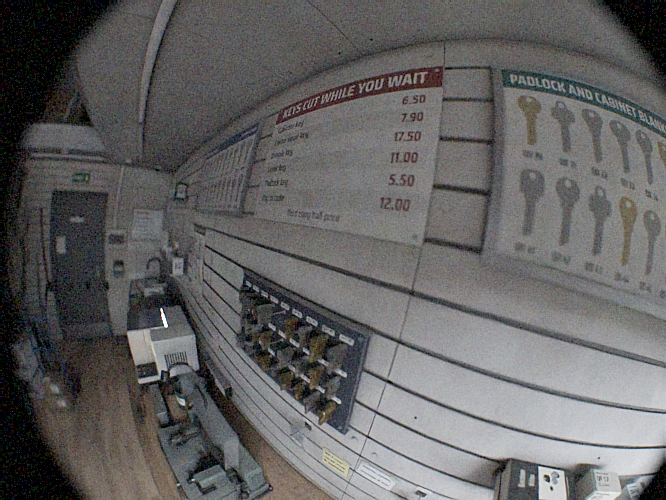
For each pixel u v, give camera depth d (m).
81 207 1.052
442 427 0.340
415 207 0.370
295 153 0.552
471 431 0.306
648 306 0.118
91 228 1.253
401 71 0.363
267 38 0.336
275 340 0.588
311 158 0.515
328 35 0.342
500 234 0.289
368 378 0.437
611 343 0.170
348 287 0.461
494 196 0.286
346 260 0.462
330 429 0.509
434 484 0.333
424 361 0.369
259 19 0.257
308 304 0.503
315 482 0.584
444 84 0.319
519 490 0.163
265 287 0.605
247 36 0.313
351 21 0.288
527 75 0.214
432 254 0.361
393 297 0.404
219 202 0.865
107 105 0.351
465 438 0.311
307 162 0.523
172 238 1.777
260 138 0.685
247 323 0.618
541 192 0.244
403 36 0.317
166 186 2.100
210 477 0.373
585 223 0.203
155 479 0.289
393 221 0.395
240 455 0.491
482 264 0.313
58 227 0.771
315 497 0.521
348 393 0.444
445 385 0.344
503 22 0.172
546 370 0.242
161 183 2.022
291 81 0.564
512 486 0.177
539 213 0.250
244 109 0.758
